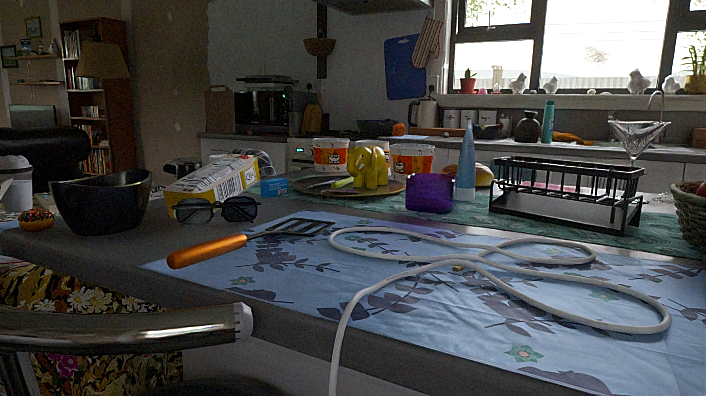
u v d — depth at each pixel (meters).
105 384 0.928
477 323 0.401
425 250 0.603
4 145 2.817
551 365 0.337
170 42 3.954
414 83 2.934
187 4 3.783
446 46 2.822
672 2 2.306
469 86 2.760
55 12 4.678
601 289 0.482
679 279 0.515
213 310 0.365
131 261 0.546
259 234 0.584
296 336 0.415
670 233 0.710
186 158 3.590
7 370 0.354
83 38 4.217
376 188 1.028
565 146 2.064
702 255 0.604
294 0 3.279
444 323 0.400
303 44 3.305
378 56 3.039
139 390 1.002
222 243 0.503
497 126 2.422
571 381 0.318
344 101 3.222
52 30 4.756
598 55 2.520
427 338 0.374
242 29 3.550
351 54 3.133
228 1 3.570
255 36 3.501
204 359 0.944
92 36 4.289
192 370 0.970
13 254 0.654
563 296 0.462
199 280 0.488
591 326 0.398
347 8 2.848
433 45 2.786
